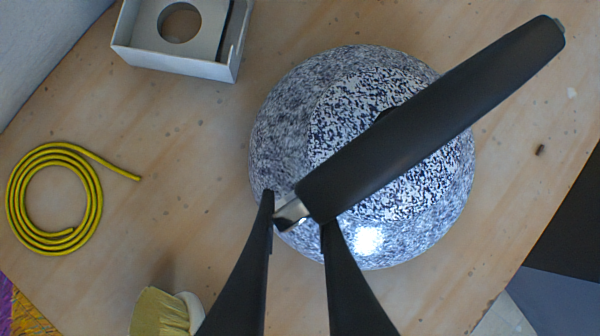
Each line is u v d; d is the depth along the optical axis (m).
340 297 0.115
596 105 0.364
